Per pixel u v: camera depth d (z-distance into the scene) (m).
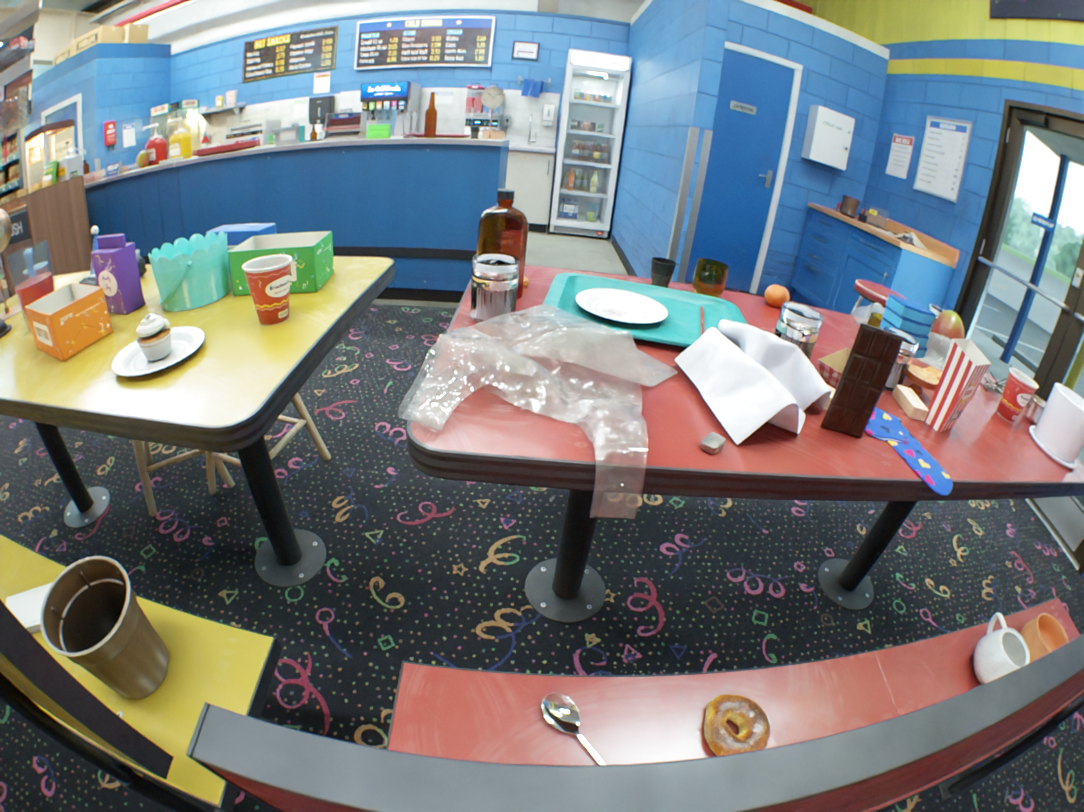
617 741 0.519
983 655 0.533
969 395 0.650
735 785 0.155
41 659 0.175
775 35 2.614
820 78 2.766
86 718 0.203
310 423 1.470
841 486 0.551
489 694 0.564
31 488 1.148
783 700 0.564
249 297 0.865
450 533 1.378
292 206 2.454
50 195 1.727
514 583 1.253
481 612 1.163
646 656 1.089
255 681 0.513
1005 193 1.780
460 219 2.549
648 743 0.516
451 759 0.163
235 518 1.292
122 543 1.099
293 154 2.277
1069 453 0.619
